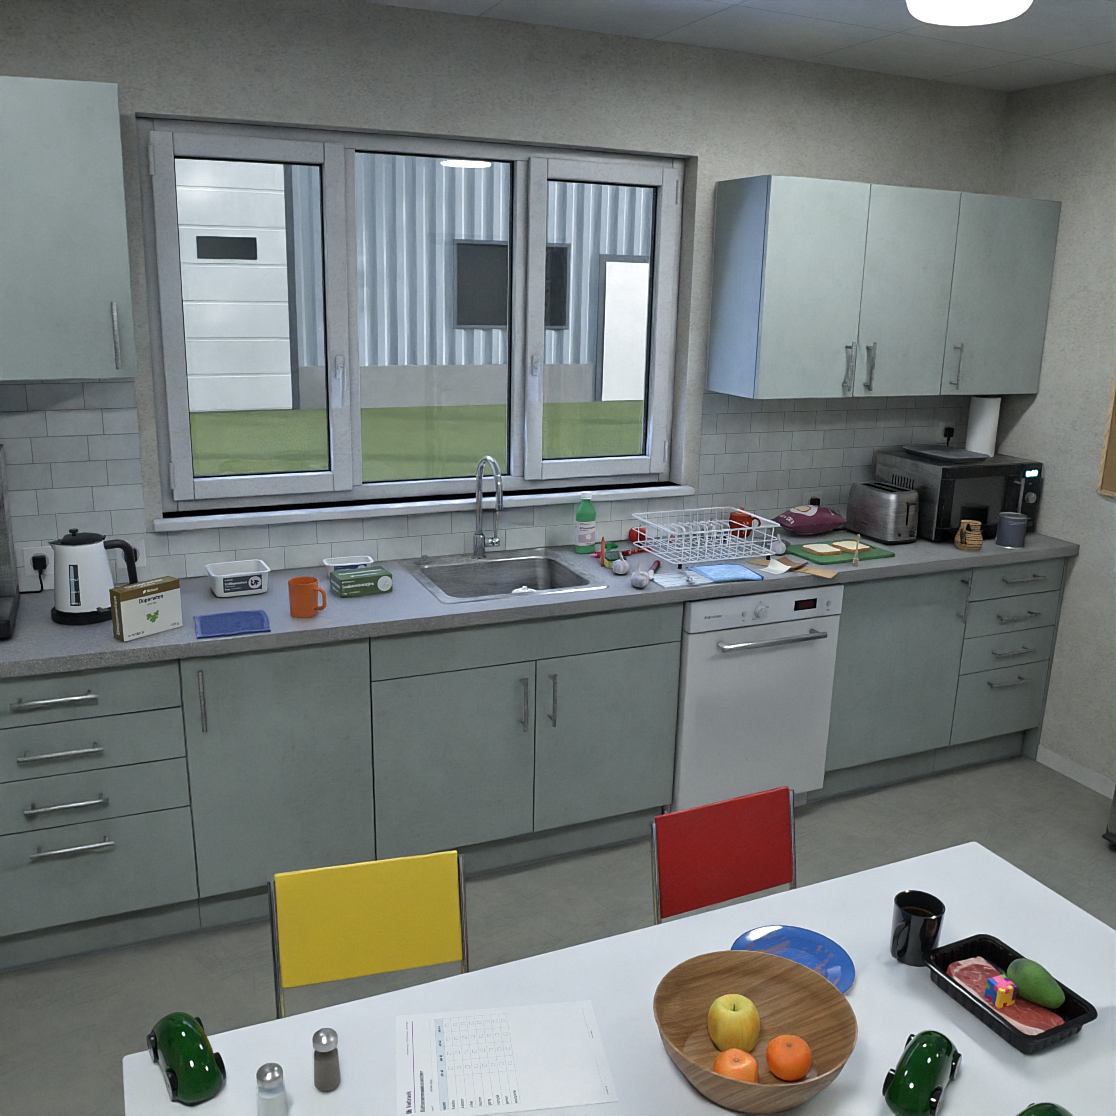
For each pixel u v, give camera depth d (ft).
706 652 10.765
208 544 10.368
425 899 6.133
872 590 11.630
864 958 5.554
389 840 9.897
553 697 10.098
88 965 9.031
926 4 8.489
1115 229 11.846
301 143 9.998
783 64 11.670
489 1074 4.662
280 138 9.975
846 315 11.556
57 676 8.282
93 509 9.840
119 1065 7.872
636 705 10.688
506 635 9.868
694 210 11.693
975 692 12.751
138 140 9.476
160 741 8.757
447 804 10.060
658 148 11.306
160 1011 8.491
